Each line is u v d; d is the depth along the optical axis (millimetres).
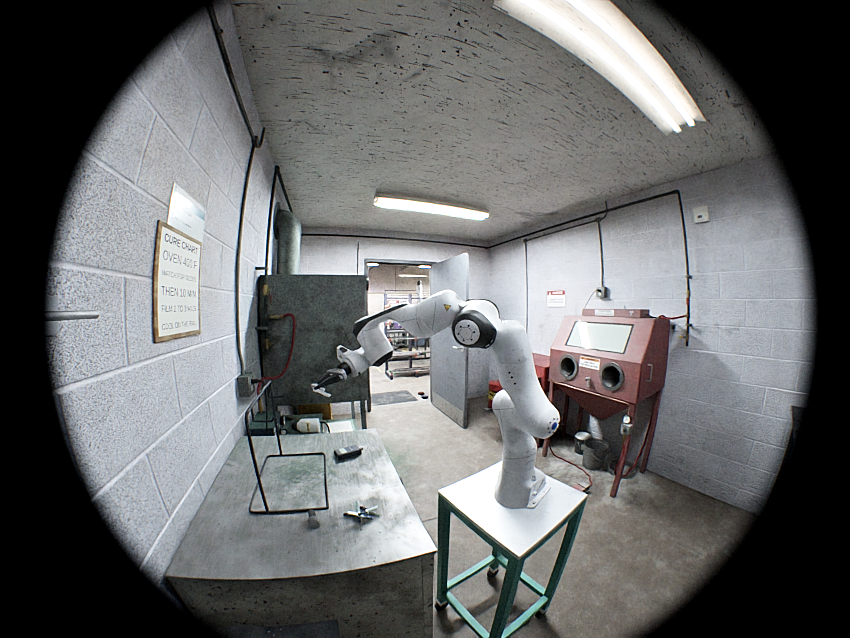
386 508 656
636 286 2015
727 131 808
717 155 1043
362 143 1513
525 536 590
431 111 1222
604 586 832
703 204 1347
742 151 894
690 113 762
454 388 3292
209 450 685
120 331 339
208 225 757
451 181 2135
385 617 460
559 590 886
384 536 543
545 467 2134
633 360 1537
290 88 924
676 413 1603
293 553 443
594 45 580
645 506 1341
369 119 1268
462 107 1181
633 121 1044
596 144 1356
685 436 1494
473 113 1229
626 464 1917
